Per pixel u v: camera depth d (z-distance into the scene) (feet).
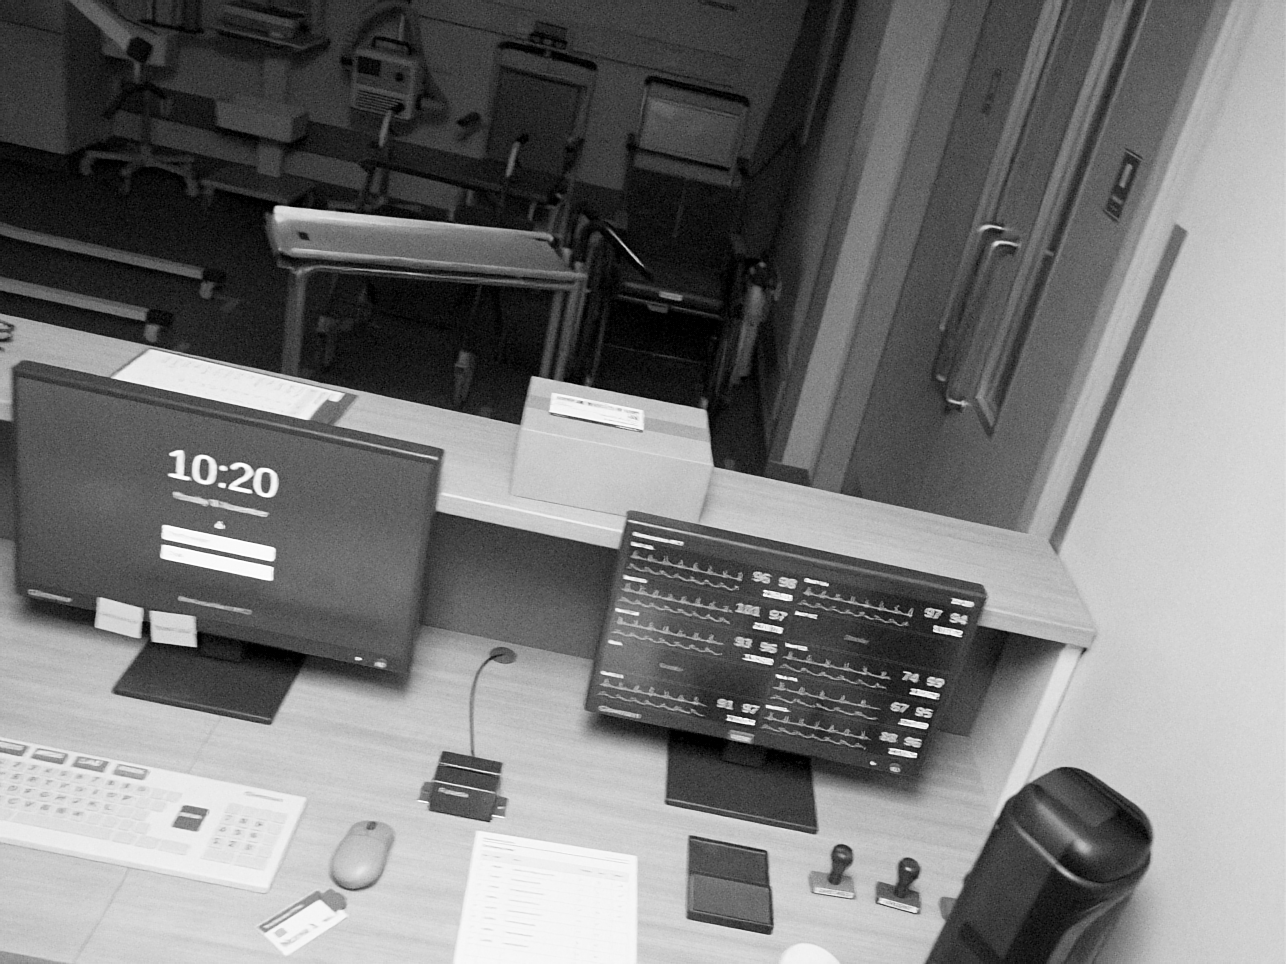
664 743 6.013
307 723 5.593
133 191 19.876
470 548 6.268
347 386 14.946
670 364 18.008
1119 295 6.360
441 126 21.013
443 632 6.452
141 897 4.546
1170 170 6.078
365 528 5.327
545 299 19.431
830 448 13.788
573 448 5.364
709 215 15.797
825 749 5.716
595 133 20.944
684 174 21.169
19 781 4.839
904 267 12.835
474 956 4.618
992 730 6.290
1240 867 4.070
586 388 5.879
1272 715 4.068
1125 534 5.444
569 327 11.138
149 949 4.355
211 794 4.999
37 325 5.994
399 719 5.754
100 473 5.272
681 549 5.299
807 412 14.495
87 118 20.209
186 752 5.265
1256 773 4.090
